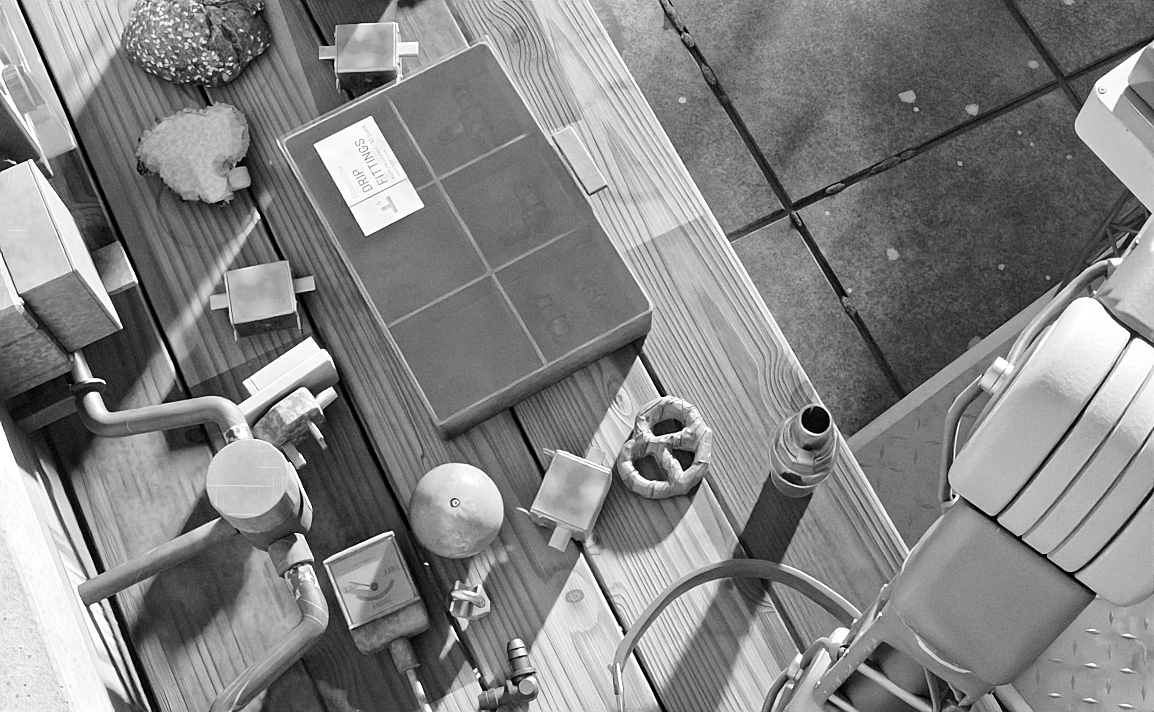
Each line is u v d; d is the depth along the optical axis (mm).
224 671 1129
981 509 666
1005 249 2172
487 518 1108
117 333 1222
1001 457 626
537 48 1307
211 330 1222
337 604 1145
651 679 1125
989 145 2228
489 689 1123
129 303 1230
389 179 1212
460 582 1120
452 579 1151
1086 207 2193
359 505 1171
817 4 2311
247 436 1089
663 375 1204
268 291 1201
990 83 2261
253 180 1267
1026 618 679
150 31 1273
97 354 1215
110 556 1159
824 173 2214
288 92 1295
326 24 1317
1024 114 2245
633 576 1150
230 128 1240
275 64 1304
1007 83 2260
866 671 813
